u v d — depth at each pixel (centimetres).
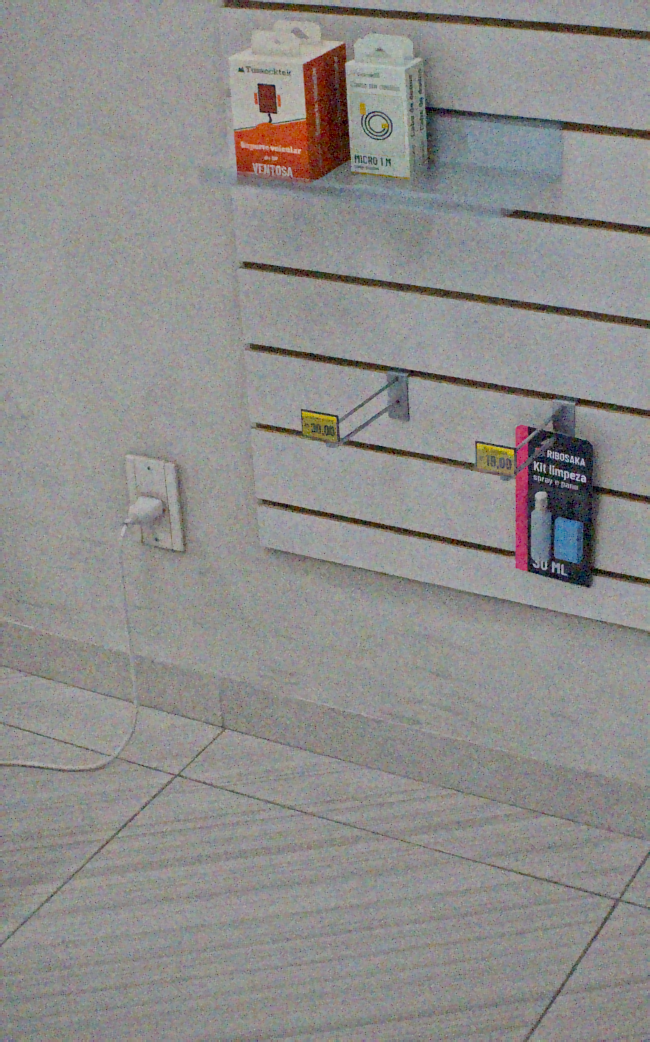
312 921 218.8
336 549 230.3
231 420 232.1
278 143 195.5
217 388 231.0
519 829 232.0
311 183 196.0
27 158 230.3
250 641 246.0
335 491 226.6
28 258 237.0
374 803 238.4
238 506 237.4
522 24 191.1
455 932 215.7
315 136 194.9
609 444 205.6
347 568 233.1
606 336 200.3
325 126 196.3
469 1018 202.8
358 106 194.4
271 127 195.1
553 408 206.9
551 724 228.0
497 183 198.8
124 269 230.3
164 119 218.1
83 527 252.0
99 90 220.8
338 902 221.6
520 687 227.9
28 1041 202.7
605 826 230.5
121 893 225.0
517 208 198.9
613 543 210.7
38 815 239.7
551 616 221.3
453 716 234.9
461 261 205.0
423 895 221.9
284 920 219.2
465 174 200.2
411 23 195.6
